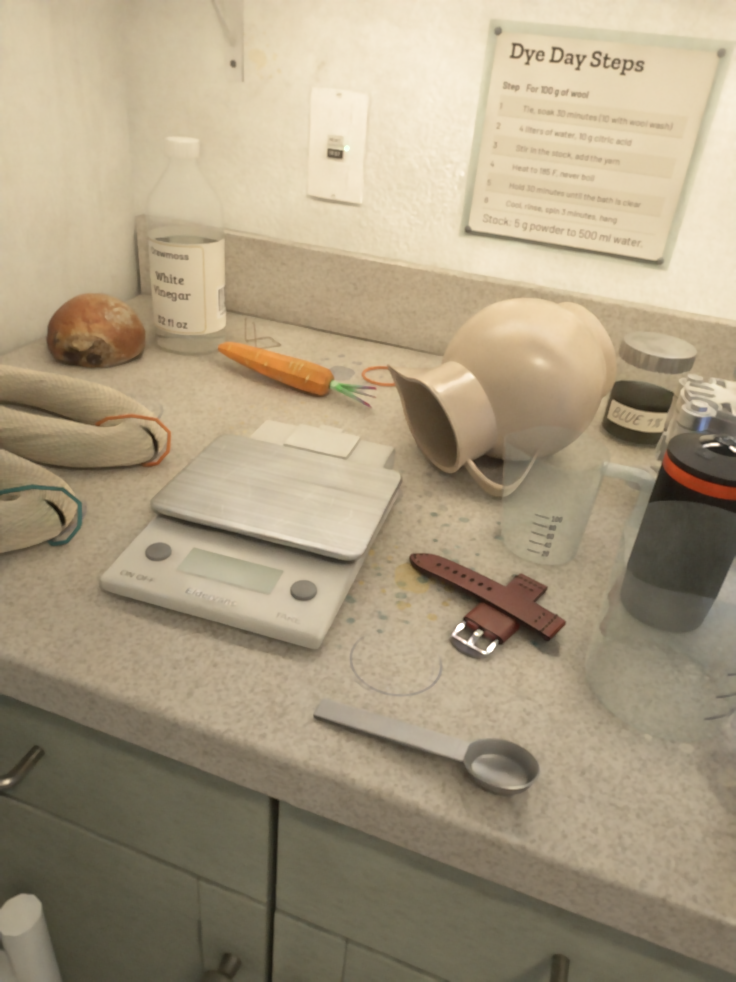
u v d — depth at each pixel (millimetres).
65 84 804
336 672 440
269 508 528
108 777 507
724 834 369
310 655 450
